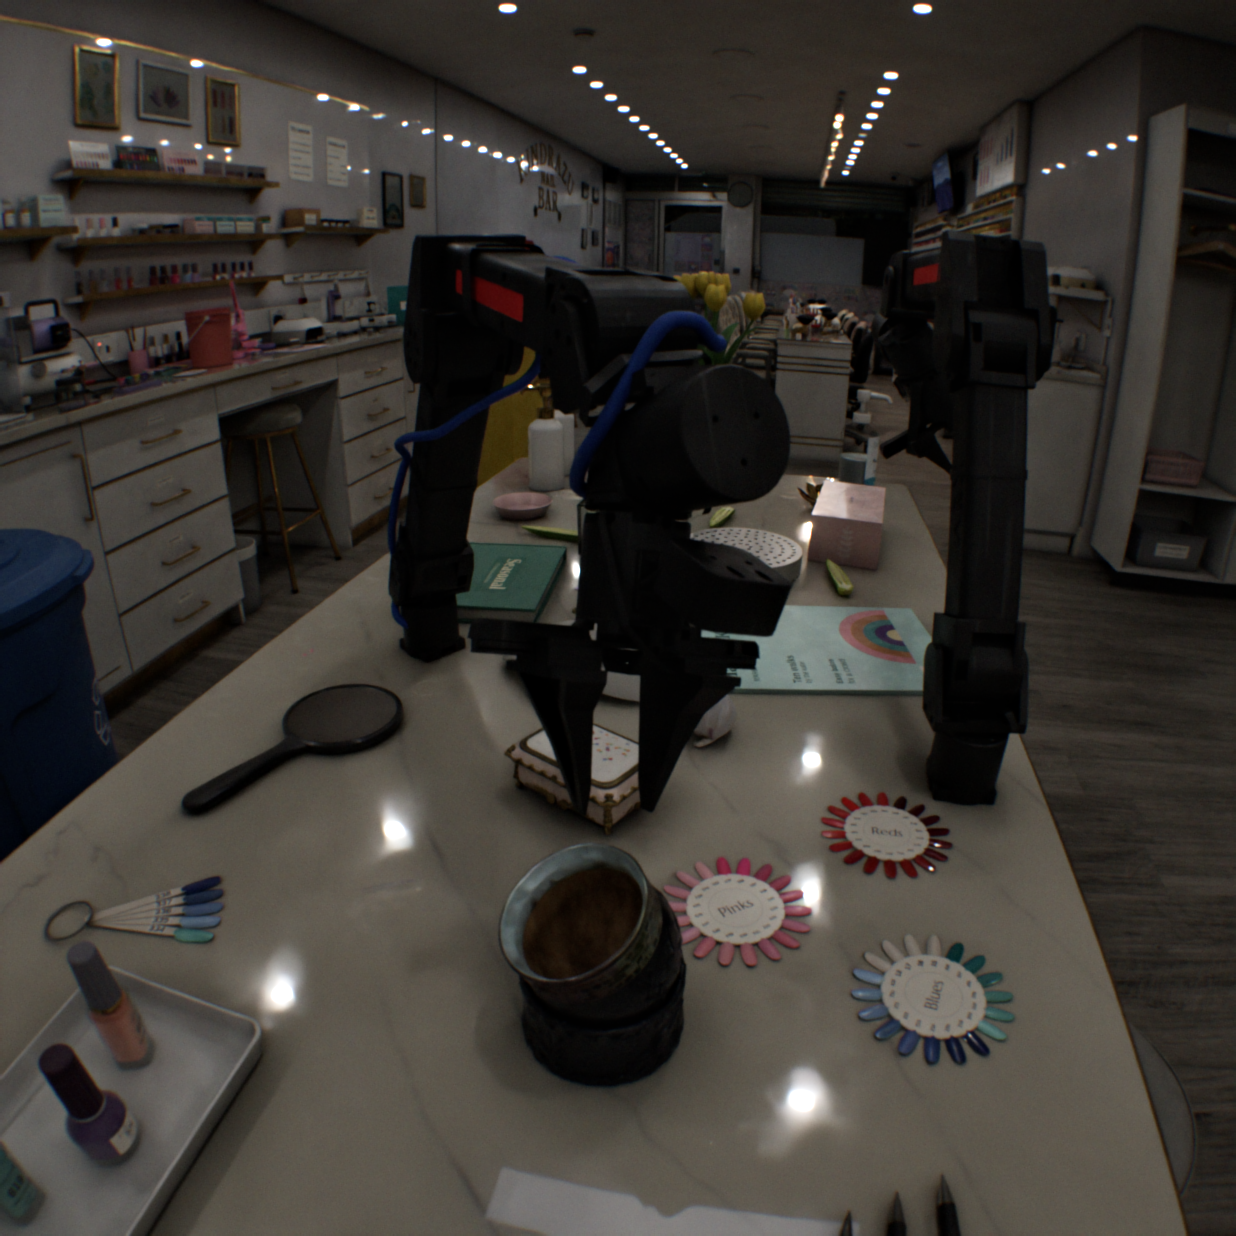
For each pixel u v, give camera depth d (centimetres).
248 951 46.3
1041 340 57.5
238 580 264.9
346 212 380.8
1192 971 131.8
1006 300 60.1
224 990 43.1
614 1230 31.7
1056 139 383.2
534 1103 38.2
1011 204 465.2
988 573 59.7
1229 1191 88.9
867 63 394.5
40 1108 32.8
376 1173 33.5
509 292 46.9
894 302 80.8
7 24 165.7
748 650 46.8
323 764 66.1
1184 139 245.2
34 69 181.2
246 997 42.9
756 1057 41.2
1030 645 269.1
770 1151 35.6
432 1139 35.7
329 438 326.7
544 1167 34.7
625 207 1001.7
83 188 215.0
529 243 307.8
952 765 61.7
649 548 39.6
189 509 235.1
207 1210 30.2
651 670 45.3
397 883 53.4
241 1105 36.0
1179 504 336.1
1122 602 308.2
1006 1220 30.9
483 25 346.6
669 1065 40.7
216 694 76.0
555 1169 34.6
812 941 49.4
